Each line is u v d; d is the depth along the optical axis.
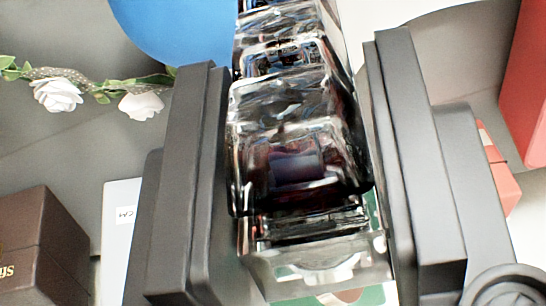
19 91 0.256
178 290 0.056
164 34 0.180
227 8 0.173
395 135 0.064
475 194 0.065
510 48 0.296
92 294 0.373
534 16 0.255
